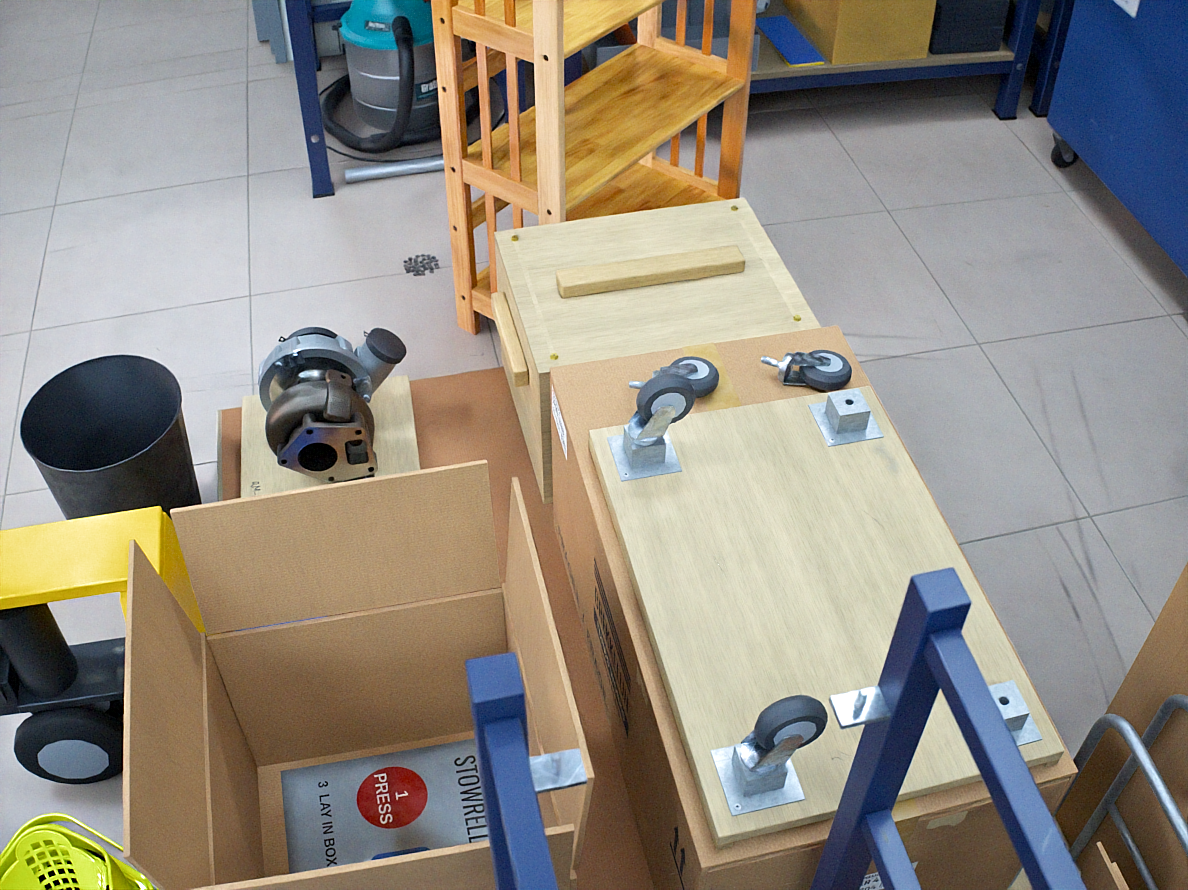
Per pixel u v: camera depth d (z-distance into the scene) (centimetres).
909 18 293.4
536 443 196.1
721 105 321.9
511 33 198.3
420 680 160.5
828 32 296.9
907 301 263.4
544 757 91.6
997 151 308.4
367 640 152.2
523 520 133.2
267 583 143.1
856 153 305.9
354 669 155.7
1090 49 273.1
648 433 155.5
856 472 158.5
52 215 287.4
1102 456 230.2
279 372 199.3
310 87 270.4
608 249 201.9
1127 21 256.7
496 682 80.4
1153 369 248.5
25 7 374.2
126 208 288.5
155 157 304.9
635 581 146.6
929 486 224.7
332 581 145.1
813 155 304.8
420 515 142.6
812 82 300.1
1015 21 302.6
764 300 192.7
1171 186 252.8
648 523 152.2
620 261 195.3
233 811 141.5
